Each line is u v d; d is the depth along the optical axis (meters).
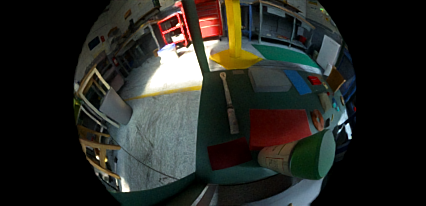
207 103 0.311
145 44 1.549
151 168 0.306
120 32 0.754
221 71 0.419
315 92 0.241
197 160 0.193
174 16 0.862
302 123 0.186
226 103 0.300
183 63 1.025
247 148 0.190
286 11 0.500
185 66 0.957
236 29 0.611
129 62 1.769
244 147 0.194
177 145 0.418
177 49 1.592
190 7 0.169
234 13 0.469
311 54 1.042
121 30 0.739
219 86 0.356
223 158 0.184
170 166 0.333
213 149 0.203
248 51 1.016
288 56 0.896
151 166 0.316
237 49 0.801
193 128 0.479
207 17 1.011
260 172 0.143
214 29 1.217
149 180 0.238
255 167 0.157
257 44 1.194
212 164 0.177
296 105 0.238
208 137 0.235
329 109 0.144
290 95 0.271
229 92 0.328
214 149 0.203
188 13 0.190
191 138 0.441
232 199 0.188
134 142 0.421
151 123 0.529
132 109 0.664
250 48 1.087
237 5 0.407
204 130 0.250
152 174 0.277
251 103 0.284
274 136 0.197
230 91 0.331
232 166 0.166
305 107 0.219
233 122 0.227
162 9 0.889
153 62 1.459
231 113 0.245
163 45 1.613
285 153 0.075
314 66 0.718
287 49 1.095
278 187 0.162
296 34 1.120
